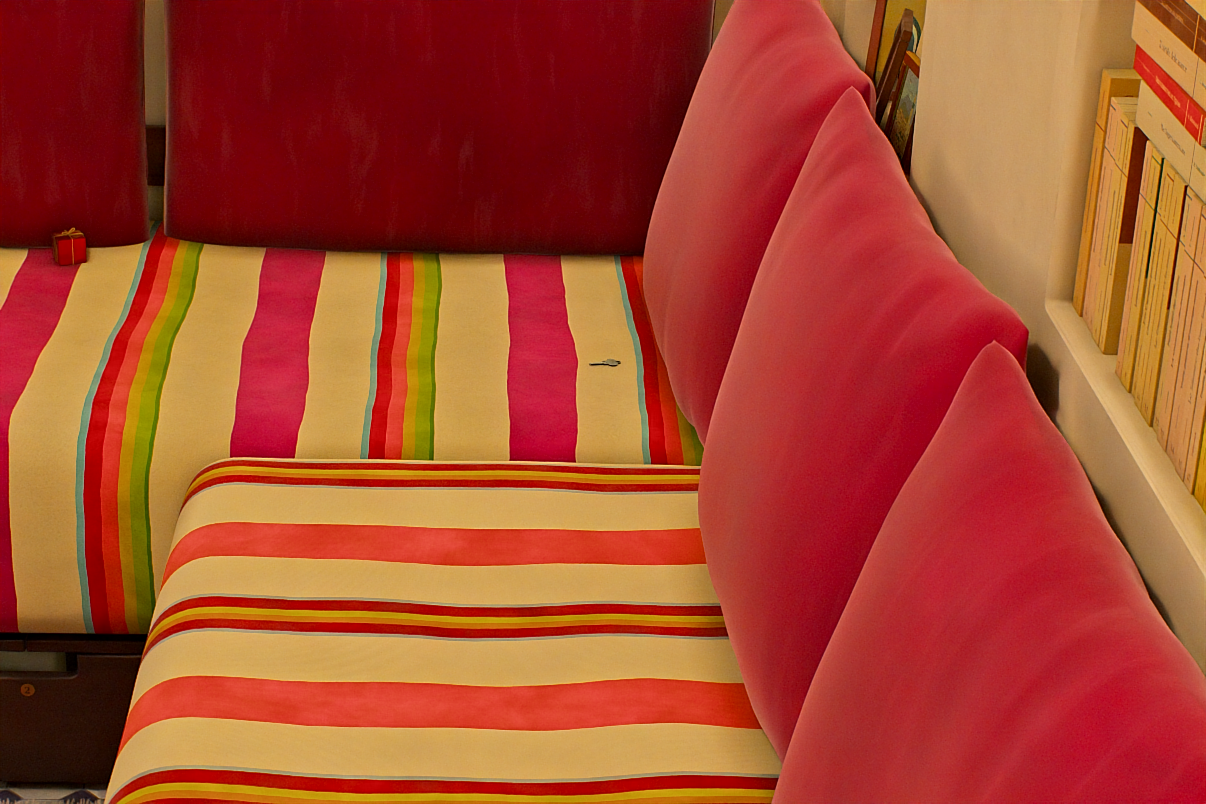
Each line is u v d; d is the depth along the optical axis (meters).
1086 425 1.984
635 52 3.516
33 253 3.539
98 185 3.525
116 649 3.134
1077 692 1.575
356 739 2.353
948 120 2.575
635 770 2.315
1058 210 2.099
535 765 2.325
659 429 3.060
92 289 3.421
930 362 2.145
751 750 2.358
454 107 3.506
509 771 2.312
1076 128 2.067
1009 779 1.588
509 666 2.503
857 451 2.209
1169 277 1.838
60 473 2.995
